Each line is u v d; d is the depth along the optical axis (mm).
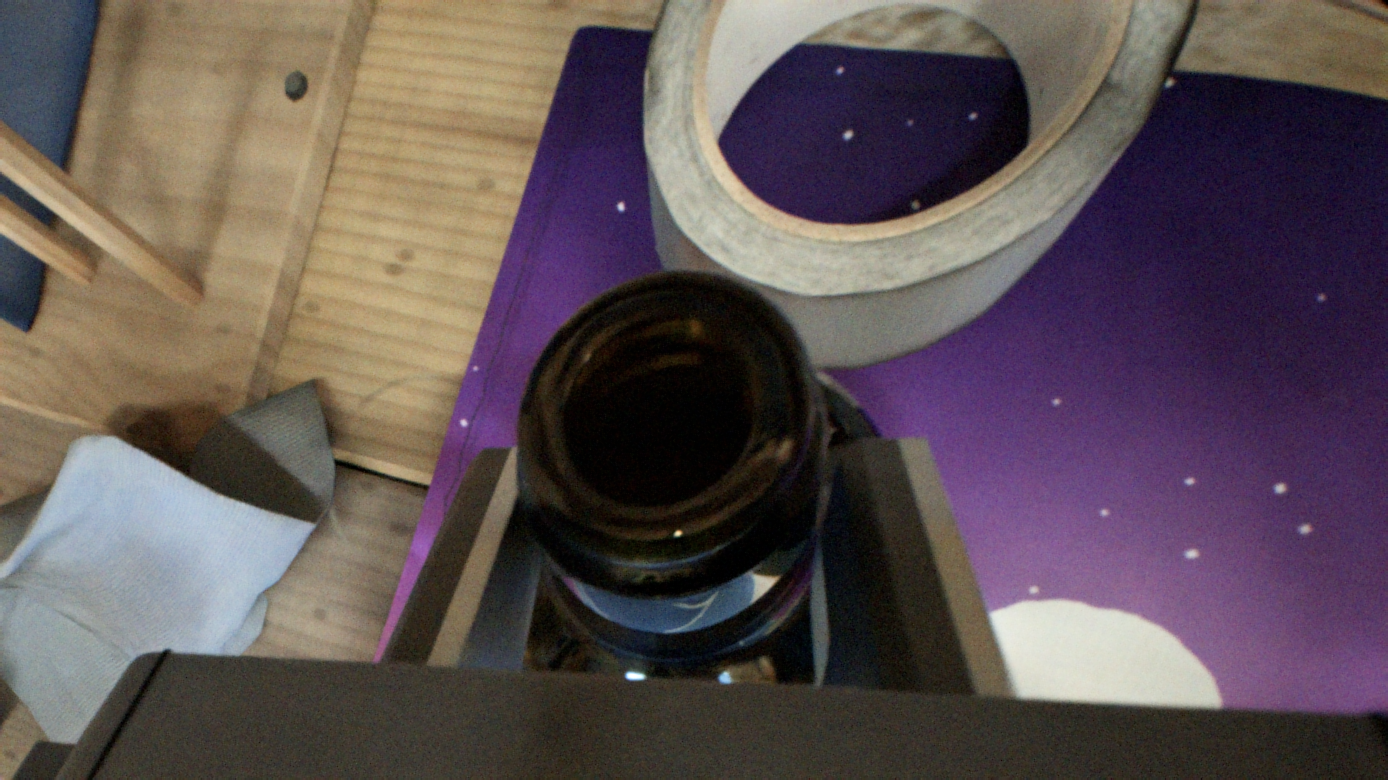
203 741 67
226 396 284
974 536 227
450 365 273
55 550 303
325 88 265
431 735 63
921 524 89
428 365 276
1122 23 171
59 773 79
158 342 292
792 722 58
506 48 260
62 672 331
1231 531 209
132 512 271
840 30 230
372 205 278
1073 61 190
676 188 201
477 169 265
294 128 269
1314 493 203
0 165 209
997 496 224
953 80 221
